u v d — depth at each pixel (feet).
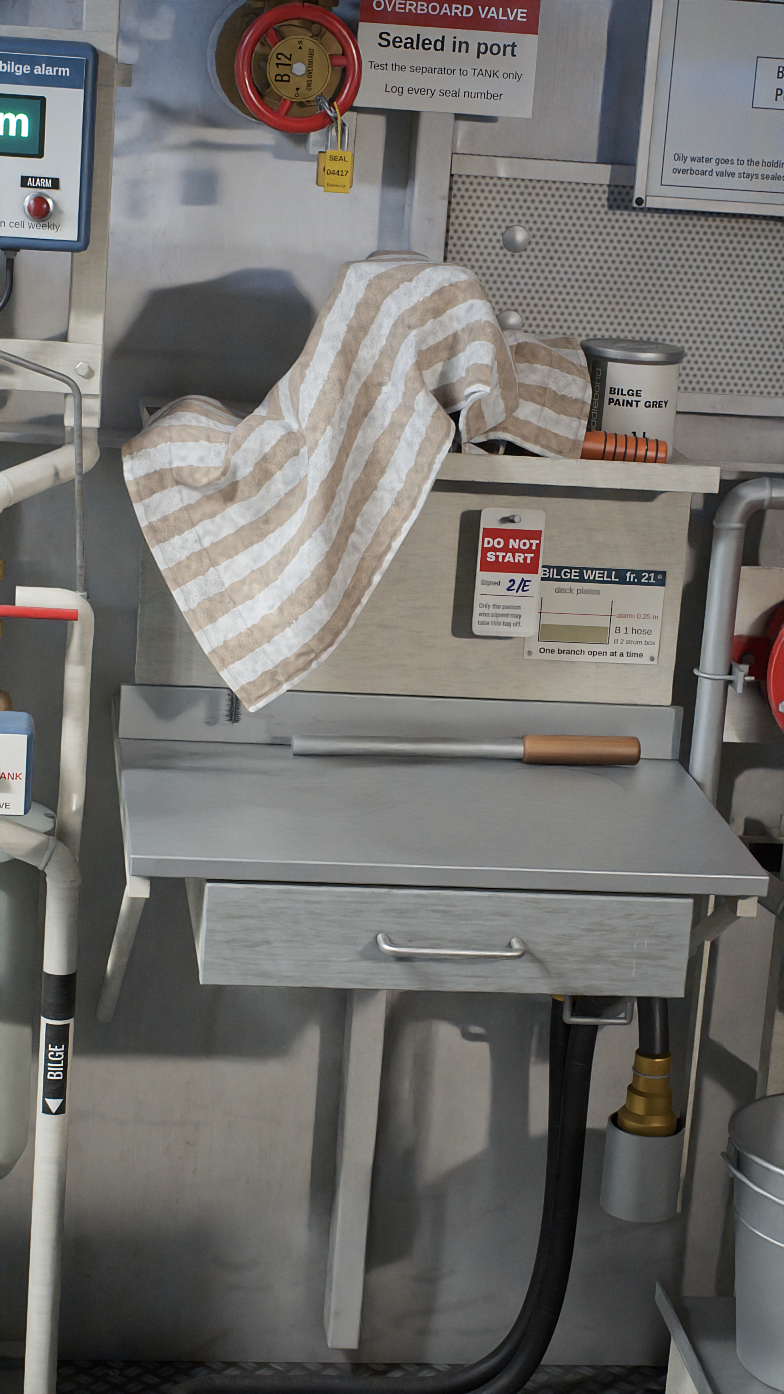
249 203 10.615
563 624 10.221
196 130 10.525
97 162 9.128
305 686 10.169
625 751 10.185
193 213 10.600
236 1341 11.774
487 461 9.659
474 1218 11.763
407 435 9.536
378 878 8.946
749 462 11.081
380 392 9.580
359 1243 11.478
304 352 9.524
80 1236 11.574
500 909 9.013
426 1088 11.592
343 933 8.971
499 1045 11.583
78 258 9.196
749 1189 9.690
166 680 10.103
